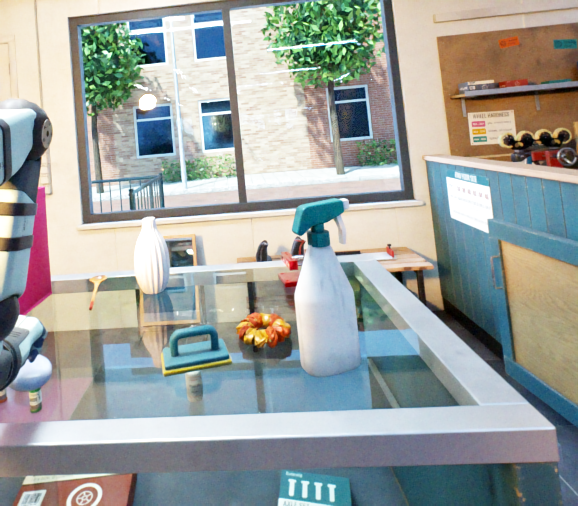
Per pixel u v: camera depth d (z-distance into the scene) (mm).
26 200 521
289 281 988
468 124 2826
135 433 539
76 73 3131
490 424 500
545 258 1631
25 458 535
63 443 533
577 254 1477
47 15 3130
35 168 545
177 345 693
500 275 1873
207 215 2952
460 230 2470
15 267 497
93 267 3007
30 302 983
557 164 2281
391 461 499
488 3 2878
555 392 1625
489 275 2212
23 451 535
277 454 510
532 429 489
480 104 2826
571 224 1623
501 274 1866
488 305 2248
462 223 2443
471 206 2321
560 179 1635
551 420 1744
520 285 1773
